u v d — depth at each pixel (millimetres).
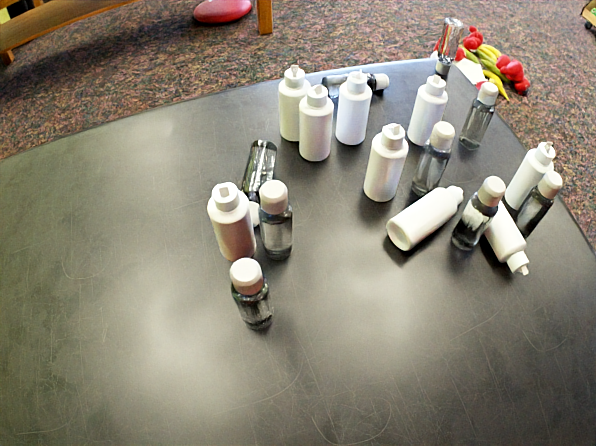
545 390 481
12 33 1525
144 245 629
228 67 1716
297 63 1731
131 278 593
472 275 602
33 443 414
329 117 655
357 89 659
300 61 1741
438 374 512
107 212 666
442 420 471
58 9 1613
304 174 717
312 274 605
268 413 483
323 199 686
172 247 628
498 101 1628
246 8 1985
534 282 591
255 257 621
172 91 1623
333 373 517
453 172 726
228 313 567
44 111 1594
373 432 467
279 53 1780
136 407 475
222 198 506
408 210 612
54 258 607
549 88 1737
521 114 1586
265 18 1808
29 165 737
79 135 786
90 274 594
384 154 591
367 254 625
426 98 672
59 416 450
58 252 615
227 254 598
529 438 439
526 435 443
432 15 2093
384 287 593
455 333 547
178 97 1597
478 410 475
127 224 652
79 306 559
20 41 1443
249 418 478
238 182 705
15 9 1814
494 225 601
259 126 788
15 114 1601
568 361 504
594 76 1889
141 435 452
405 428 468
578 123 1588
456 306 572
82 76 1740
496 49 1914
